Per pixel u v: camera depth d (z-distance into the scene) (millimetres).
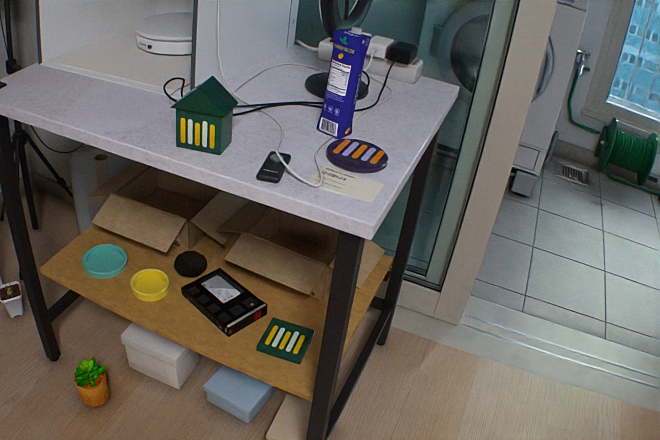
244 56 1035
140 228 1218
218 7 859
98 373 1217
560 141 2694
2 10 1494
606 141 2412
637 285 1901
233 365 1042
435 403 1387
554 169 2590
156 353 1260
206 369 1386
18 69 1334
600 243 2105
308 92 1007
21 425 1130
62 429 1152
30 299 1187
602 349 1602
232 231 1234
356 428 1298
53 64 1010
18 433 1110
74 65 1001
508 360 1533
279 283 1242
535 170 2215
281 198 722
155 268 1225
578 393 1449
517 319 1681
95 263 1202
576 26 1862
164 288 1147
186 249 1285
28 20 1550
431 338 1579
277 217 1354
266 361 1055
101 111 859
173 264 1245
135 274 1168
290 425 1214
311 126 892
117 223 1226
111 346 1392
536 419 1365
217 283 1204
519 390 1446
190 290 1167
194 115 754
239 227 1243
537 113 2093
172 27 1097
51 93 902
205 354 1059
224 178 740
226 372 1314
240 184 735
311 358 1077
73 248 1237
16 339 1341
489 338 1600
